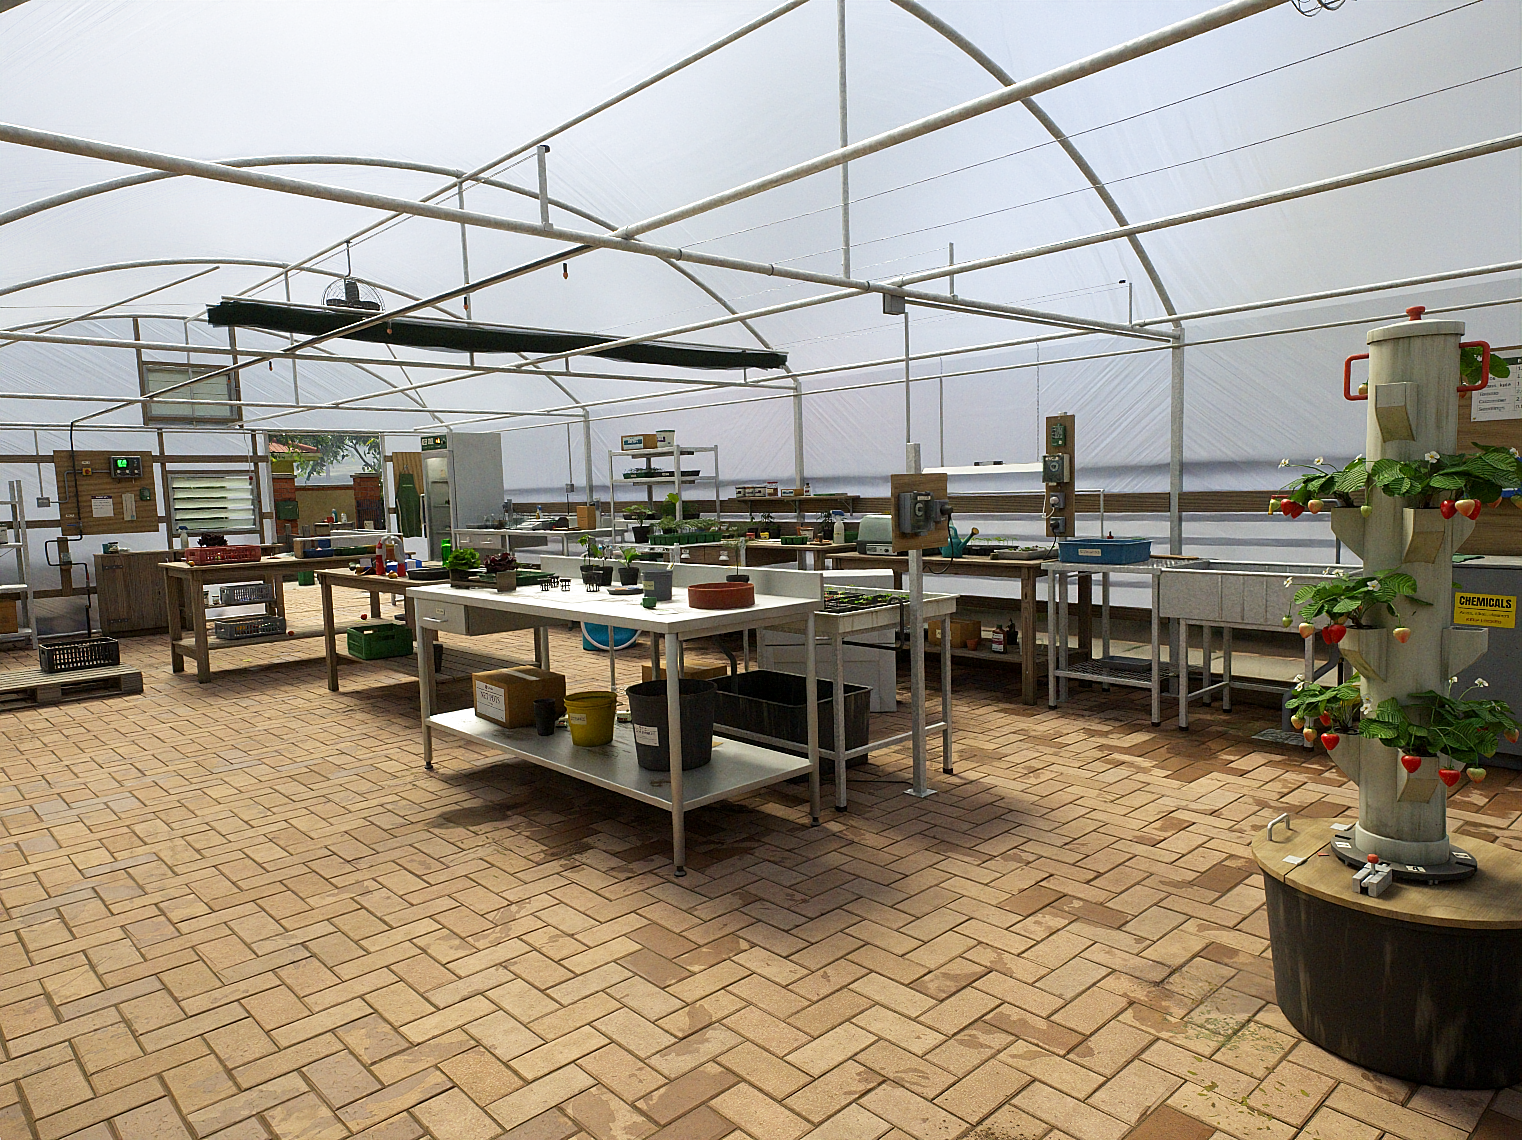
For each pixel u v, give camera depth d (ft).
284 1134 6.736
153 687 22.971
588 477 32.651
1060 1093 6.870
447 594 14.125
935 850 11.310
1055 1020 7.758
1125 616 19.271
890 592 14.832
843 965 8.707
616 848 11.675
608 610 11.539
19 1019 8.423
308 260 24.962
